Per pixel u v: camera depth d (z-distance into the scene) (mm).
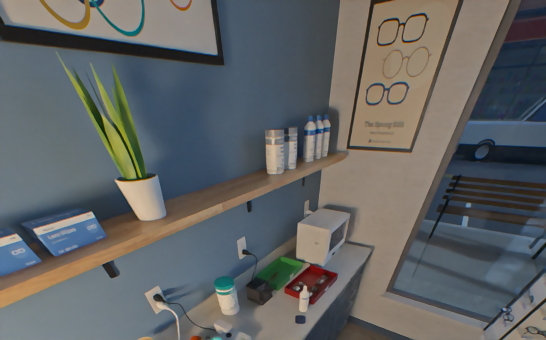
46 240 503
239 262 1322
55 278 492
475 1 957
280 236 1586
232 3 750
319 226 1408
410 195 1493
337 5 1154
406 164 1408
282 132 982
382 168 1488
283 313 1243
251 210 1230
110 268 756
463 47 1041
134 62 610
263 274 1515
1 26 425
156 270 906
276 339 1107
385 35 1138
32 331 657
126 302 856
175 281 1002
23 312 625
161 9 605
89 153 608
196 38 697
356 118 1398
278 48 966
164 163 773
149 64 637
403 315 2074
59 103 531
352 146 1490
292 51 1034
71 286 692
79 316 743
